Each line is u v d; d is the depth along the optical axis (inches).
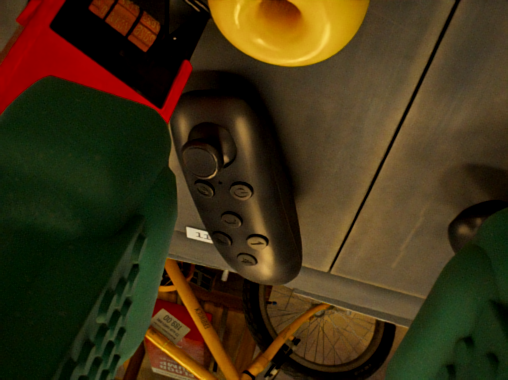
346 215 13.51
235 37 7.81
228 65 10.65
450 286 2.63
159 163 2.37
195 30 9.41
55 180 2.07
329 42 7.52
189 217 15.27
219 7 7.49
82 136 2.13
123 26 8.92
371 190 12.56
